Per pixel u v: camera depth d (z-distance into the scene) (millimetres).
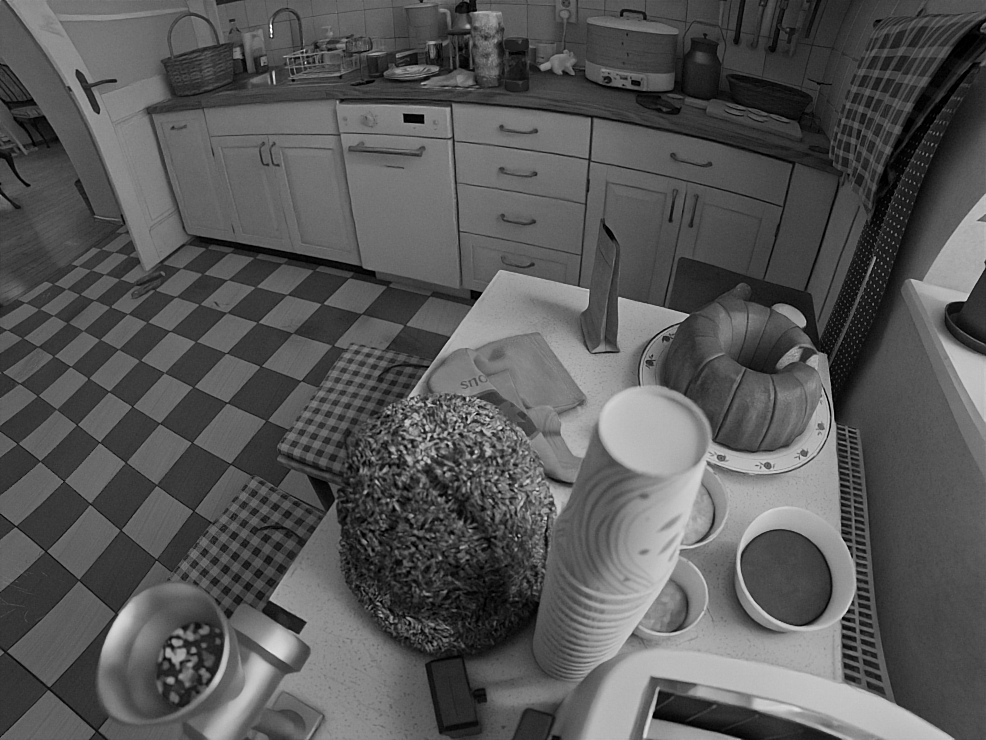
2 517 1342
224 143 1989
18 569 1212
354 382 1087
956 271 622
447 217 1795
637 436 232
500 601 440
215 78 1958
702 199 1397
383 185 1808
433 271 1986
